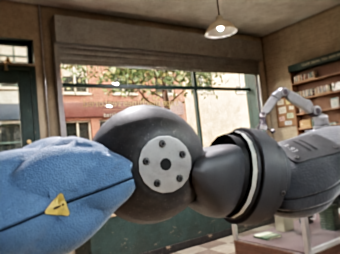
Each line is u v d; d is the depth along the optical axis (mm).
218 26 3610
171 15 4612
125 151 185
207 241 4212
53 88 3914
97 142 200
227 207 206
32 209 162
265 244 2267
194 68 4862
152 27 4527
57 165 171
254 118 5778
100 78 9177
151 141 185
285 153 231
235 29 3777
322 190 222
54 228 168
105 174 175
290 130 5563
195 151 199
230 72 5321
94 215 175
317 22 5100
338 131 268
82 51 4061
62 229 168
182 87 5045
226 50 5218
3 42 3776
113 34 4201
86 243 3534
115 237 3584
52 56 3950
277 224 2573
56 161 172
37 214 162
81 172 175
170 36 4671
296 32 5396
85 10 4191
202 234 4193
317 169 228
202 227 4205
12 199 162
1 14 3701
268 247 2215
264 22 5242
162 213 195
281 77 5661
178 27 5001
